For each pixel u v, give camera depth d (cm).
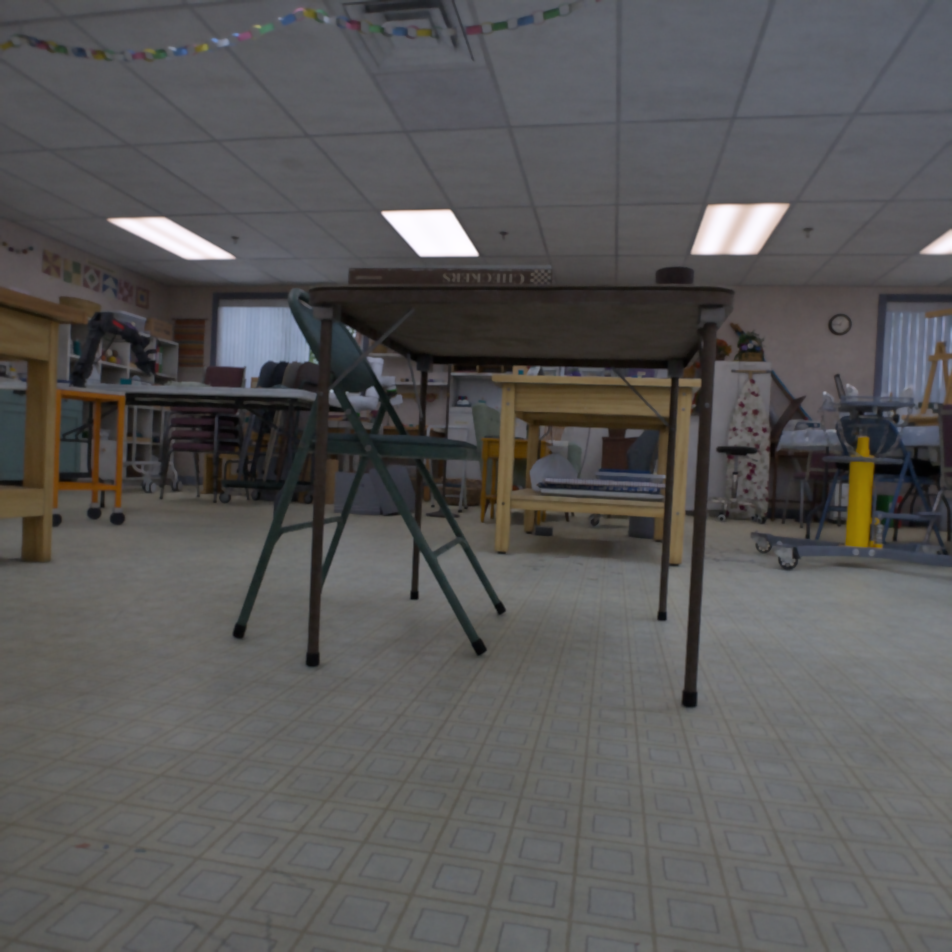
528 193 489.8
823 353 687.0
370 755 94.4
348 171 466.6
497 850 72.5
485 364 200.6
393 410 189.1
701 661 149.9
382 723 106.1
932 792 90.4
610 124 385.4
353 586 218.6
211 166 468.3
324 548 305.8
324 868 67.7
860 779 93.6
